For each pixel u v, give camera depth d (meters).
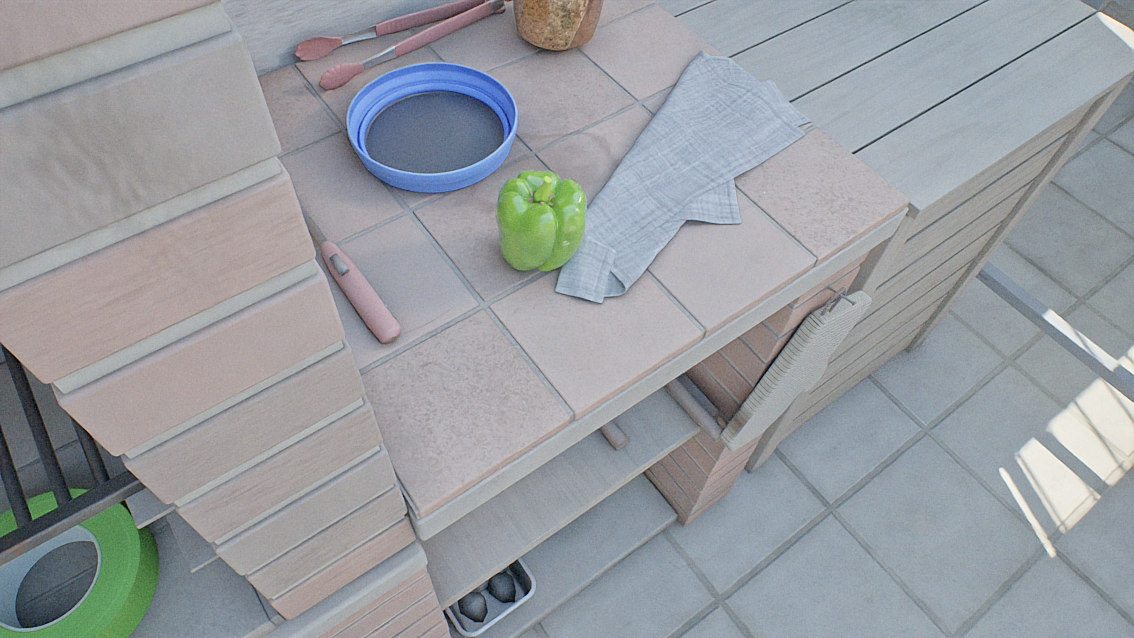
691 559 1.435
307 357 0.391
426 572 0.744
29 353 0.283
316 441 0.446
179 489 0.397
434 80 0.877
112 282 0.283
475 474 0.613
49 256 0.263
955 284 1.527
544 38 0.903
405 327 0.693
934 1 1.144
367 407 0.455
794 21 1.098
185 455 0.380
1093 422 1.640
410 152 0.818
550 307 0.712
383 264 0.734
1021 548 1.471
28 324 0.274
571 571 1.374
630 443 1.086
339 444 0.465
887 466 1.562
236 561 0.486
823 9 1.119
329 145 0.826
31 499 0.608
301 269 0.343
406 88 0.868
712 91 0.894
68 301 0.277
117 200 0.259
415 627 0.835
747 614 1.380
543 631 1.350
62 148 0.236
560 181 0.696
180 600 0.603
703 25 1.083
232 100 0.260
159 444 0.367
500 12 0.977
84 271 0.273
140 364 0.320
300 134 0.834
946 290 1.514
